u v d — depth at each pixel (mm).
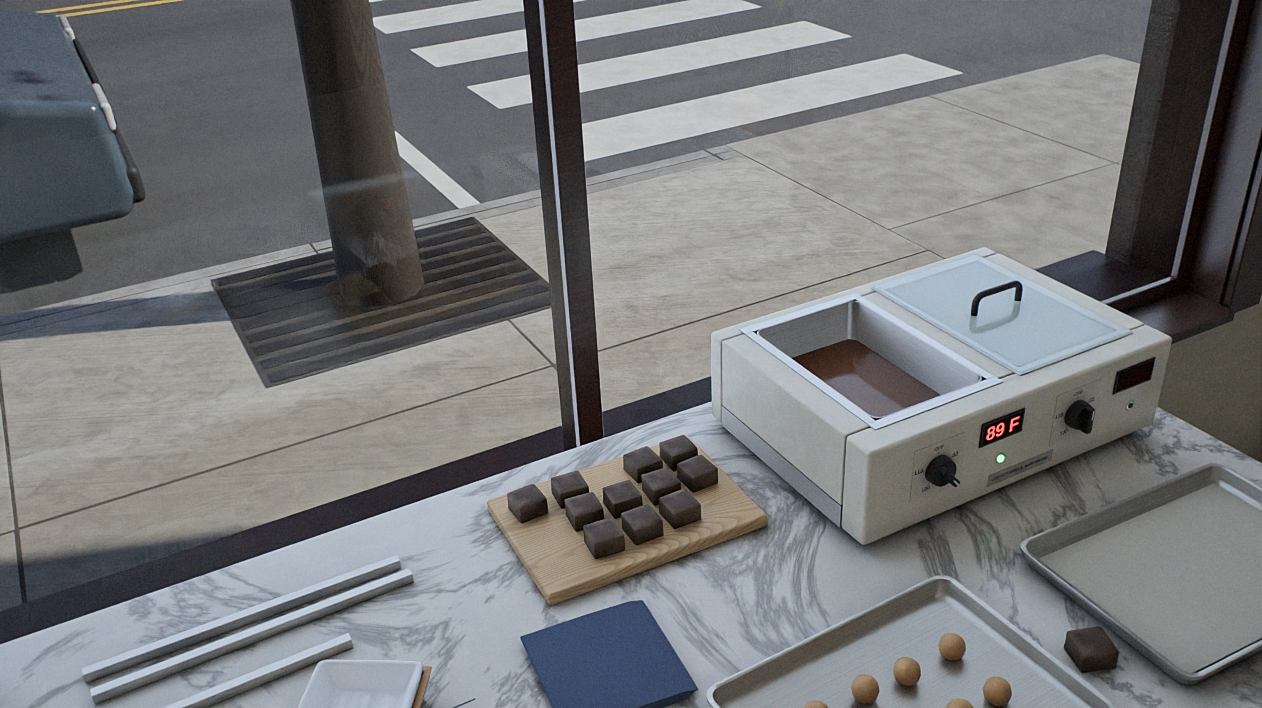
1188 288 2456
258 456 3185
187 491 3055
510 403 3362
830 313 1609
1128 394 1500
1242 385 2590
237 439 3262
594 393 1797
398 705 1172
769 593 1323
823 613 1291
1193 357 2442
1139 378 1492
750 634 1267
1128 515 1408
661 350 3593
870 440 1321
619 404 3330
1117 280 2435
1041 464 1472
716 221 4447
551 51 1512
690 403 2157
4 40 4937
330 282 4119
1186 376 2461
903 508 1372
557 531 1411
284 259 4320
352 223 3794
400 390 3453
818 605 1302
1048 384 1409
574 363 1753
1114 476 1486
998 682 1150
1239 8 2147
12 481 3136
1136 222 2528
